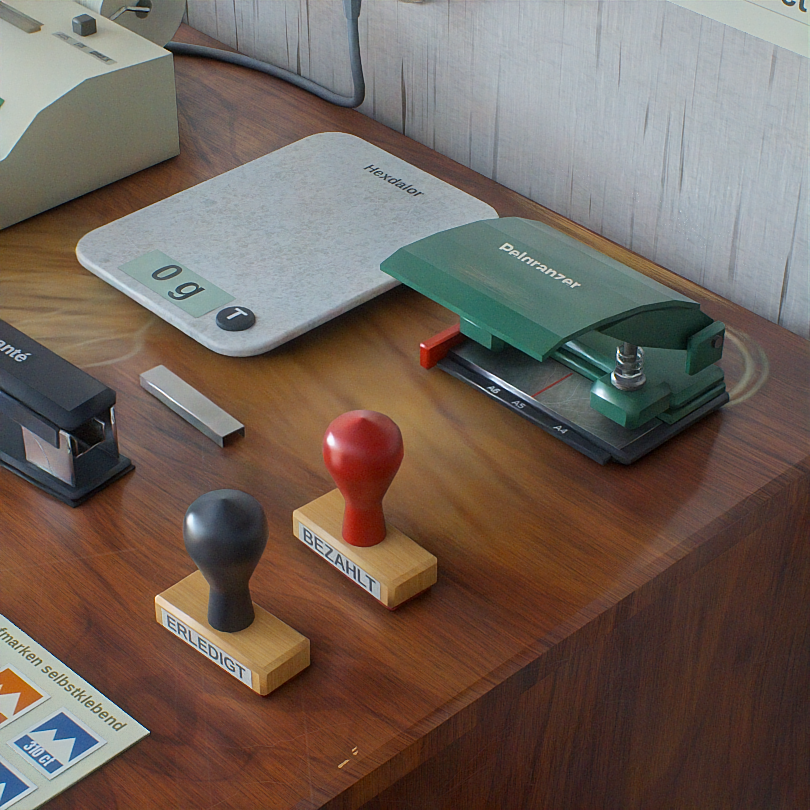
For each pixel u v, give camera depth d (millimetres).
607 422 869
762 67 914
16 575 800
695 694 910
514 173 1072
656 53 960
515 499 840
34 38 1046
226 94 1137
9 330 853
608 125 1004
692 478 852
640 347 852
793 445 872
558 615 782
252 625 751
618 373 851
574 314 811
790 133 918
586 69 999
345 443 757
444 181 1057
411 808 775
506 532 823
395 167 1033
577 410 876
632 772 899
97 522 827
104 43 1045
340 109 1122
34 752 718
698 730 929
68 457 826
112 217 1026
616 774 889
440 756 774
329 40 1143
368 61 1125
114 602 787
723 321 950
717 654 908
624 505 837
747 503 841
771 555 903
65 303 960
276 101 1130
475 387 898
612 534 822
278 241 973
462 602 788
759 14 901
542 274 839
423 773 770
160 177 1059
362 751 722
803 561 929
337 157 1041
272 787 708
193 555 723
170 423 882
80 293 967
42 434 829
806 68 896
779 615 937
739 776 987
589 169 1027
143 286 940
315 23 1147
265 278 946
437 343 907
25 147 999
